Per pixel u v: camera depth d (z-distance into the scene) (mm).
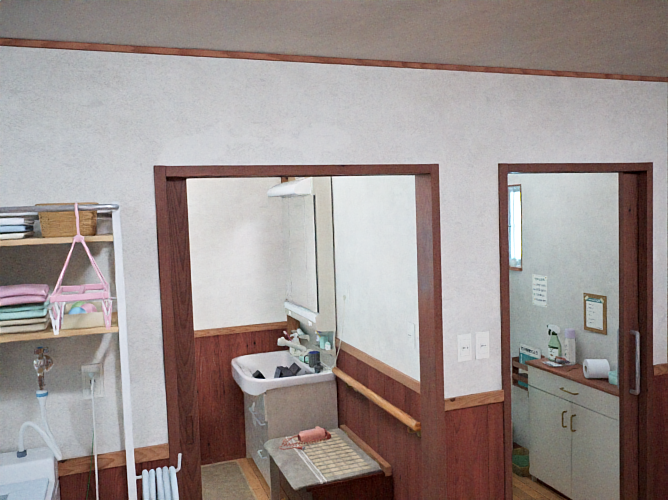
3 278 1975
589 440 3398
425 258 2574
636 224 2968
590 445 3393
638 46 2318
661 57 2512
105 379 2101
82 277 2059
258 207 4425
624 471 3021
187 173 2150
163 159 2132
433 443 2598
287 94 2277
